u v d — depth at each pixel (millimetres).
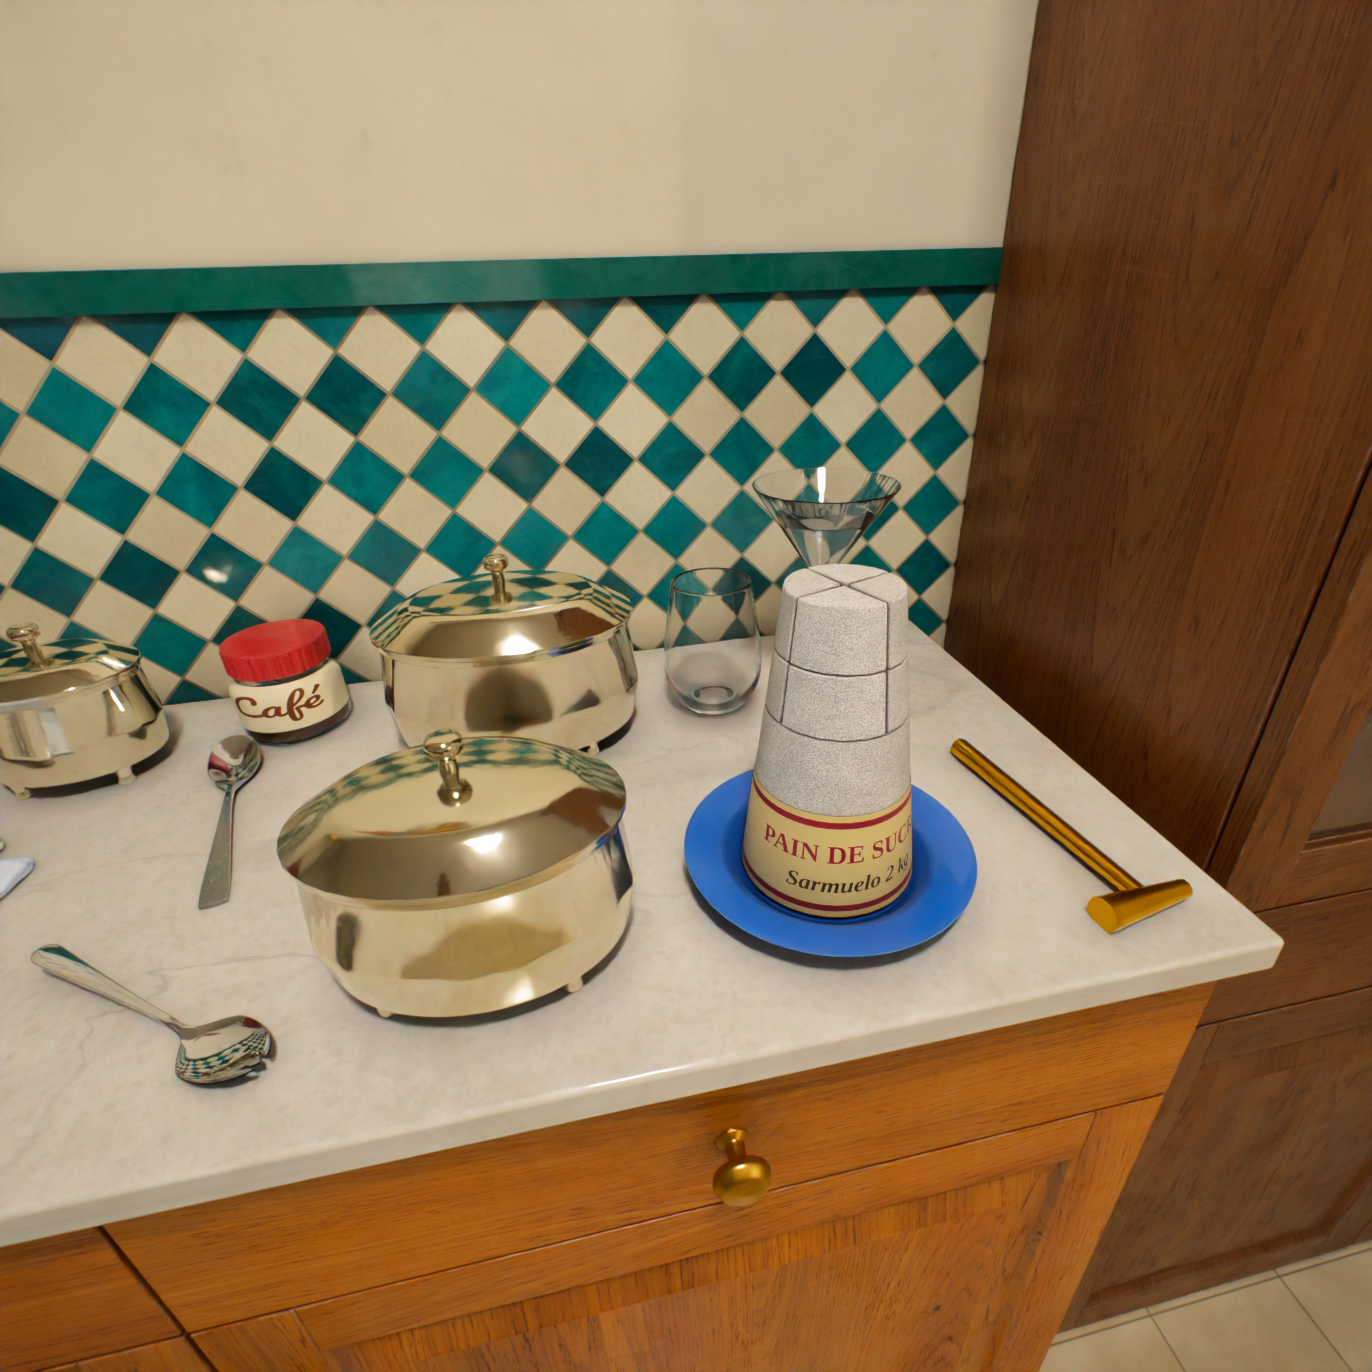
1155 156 508
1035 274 641
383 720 679
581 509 718
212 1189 337
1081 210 580
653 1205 447
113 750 581
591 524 727
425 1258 424
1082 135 570
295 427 634
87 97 514
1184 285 498
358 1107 355
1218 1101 684
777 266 648
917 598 844
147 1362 415
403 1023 395
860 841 421
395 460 663
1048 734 702
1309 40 403
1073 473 625
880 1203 505
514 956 363
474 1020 396
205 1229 372
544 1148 398
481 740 414
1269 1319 953
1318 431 424
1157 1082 505
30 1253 354
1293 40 411
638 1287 499
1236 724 500
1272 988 605
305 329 603
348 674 747
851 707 389
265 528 667
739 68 581
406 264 591
